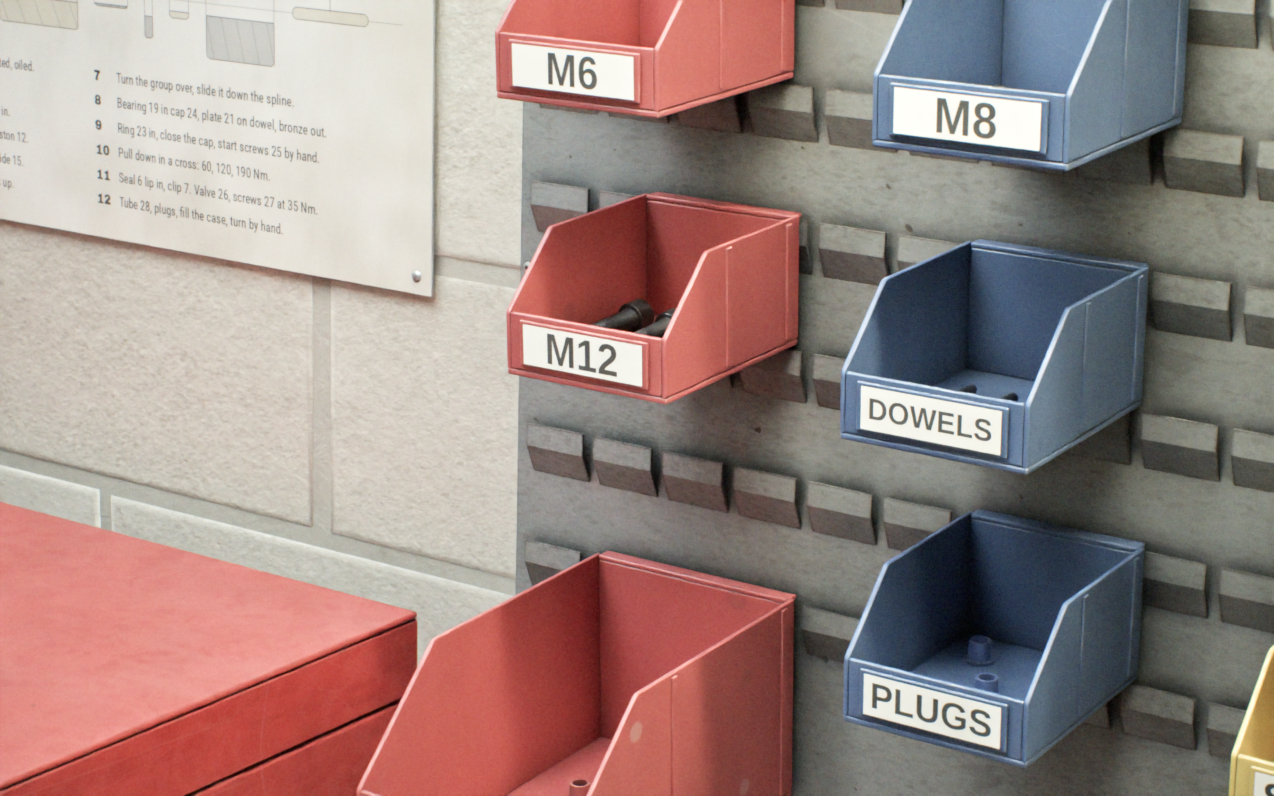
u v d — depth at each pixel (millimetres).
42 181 1809
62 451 1861
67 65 1773
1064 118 1214
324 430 1717
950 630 1436
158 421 1801
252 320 1732
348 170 1652
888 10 1413
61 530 1742
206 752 1462
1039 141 1220
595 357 1390
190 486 1796
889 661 1380
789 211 1469
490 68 1580
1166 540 1384
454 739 1490
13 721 1413
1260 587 1350
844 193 1452
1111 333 1320
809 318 1481
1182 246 1346
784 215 1461
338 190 1660
